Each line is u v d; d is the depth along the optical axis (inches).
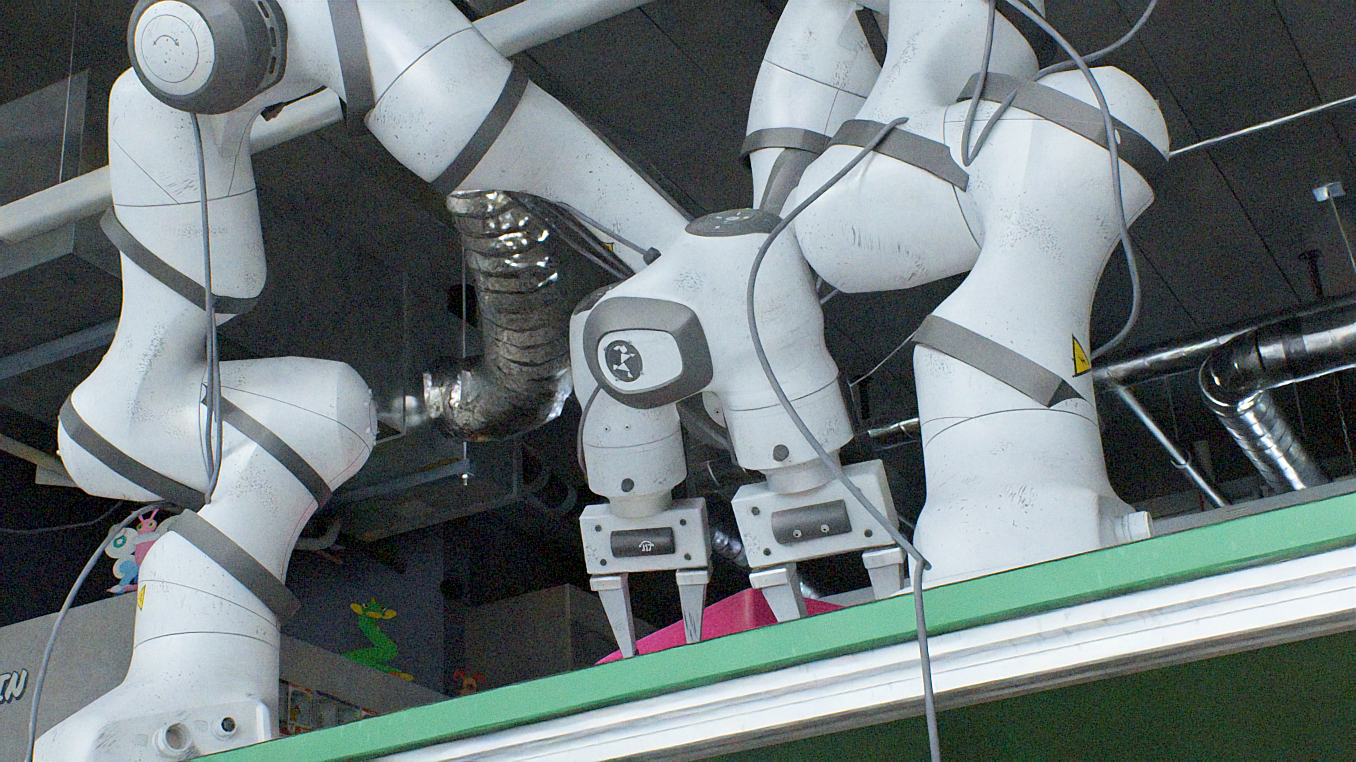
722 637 43.34
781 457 54.44
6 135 212.29
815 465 55.01
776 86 64.31
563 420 333.98
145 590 59.64
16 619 325.22
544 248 217.19
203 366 62.75
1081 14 235.49
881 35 62.93
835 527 55.41
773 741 43.32
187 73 55.56
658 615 419.65
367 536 274.36
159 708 55.94
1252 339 256.58
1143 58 244.62
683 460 68.17
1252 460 284.04
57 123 208.62
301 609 375.73
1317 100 255.52
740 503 56.34
